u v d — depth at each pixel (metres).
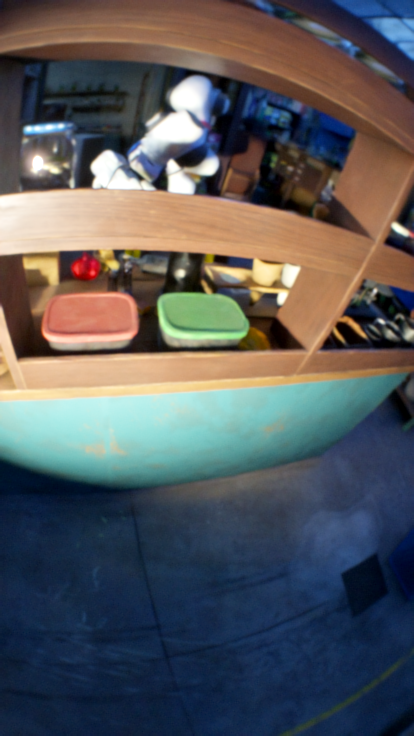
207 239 0.419
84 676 0.646
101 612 0.888
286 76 0.227
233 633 0.915
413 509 1.459
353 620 0.963
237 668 0.786
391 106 0.247
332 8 0.118
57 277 0.809
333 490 1.490
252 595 1.054
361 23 0.129
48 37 0.133
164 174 1.993
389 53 0.163
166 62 0.279
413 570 1.039
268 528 1.294
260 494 1.412
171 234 0.400
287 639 0.902
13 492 1.085
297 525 1.324
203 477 1.342
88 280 0.840
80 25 0.132
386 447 1.767
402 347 0.974
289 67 0.215
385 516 1.409
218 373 0.693
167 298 0.681
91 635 0.801
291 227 0.427
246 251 0.451
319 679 0.724
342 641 0.879
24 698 0.453
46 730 0.340
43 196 0.303
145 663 0.758
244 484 1.434
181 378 0.676
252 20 0.155
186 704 0.625
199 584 1.062
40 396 0.606
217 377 0.705
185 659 0.800
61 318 0.571
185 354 0.624
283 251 0.463
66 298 0.614
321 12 0.129
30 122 1.407
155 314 0.824
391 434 1.856
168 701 0.628
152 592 1.001
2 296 0.415
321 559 1.207
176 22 0.155
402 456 1.740
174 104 0.629
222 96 0.700
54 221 0.336
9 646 0.635
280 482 1.476
